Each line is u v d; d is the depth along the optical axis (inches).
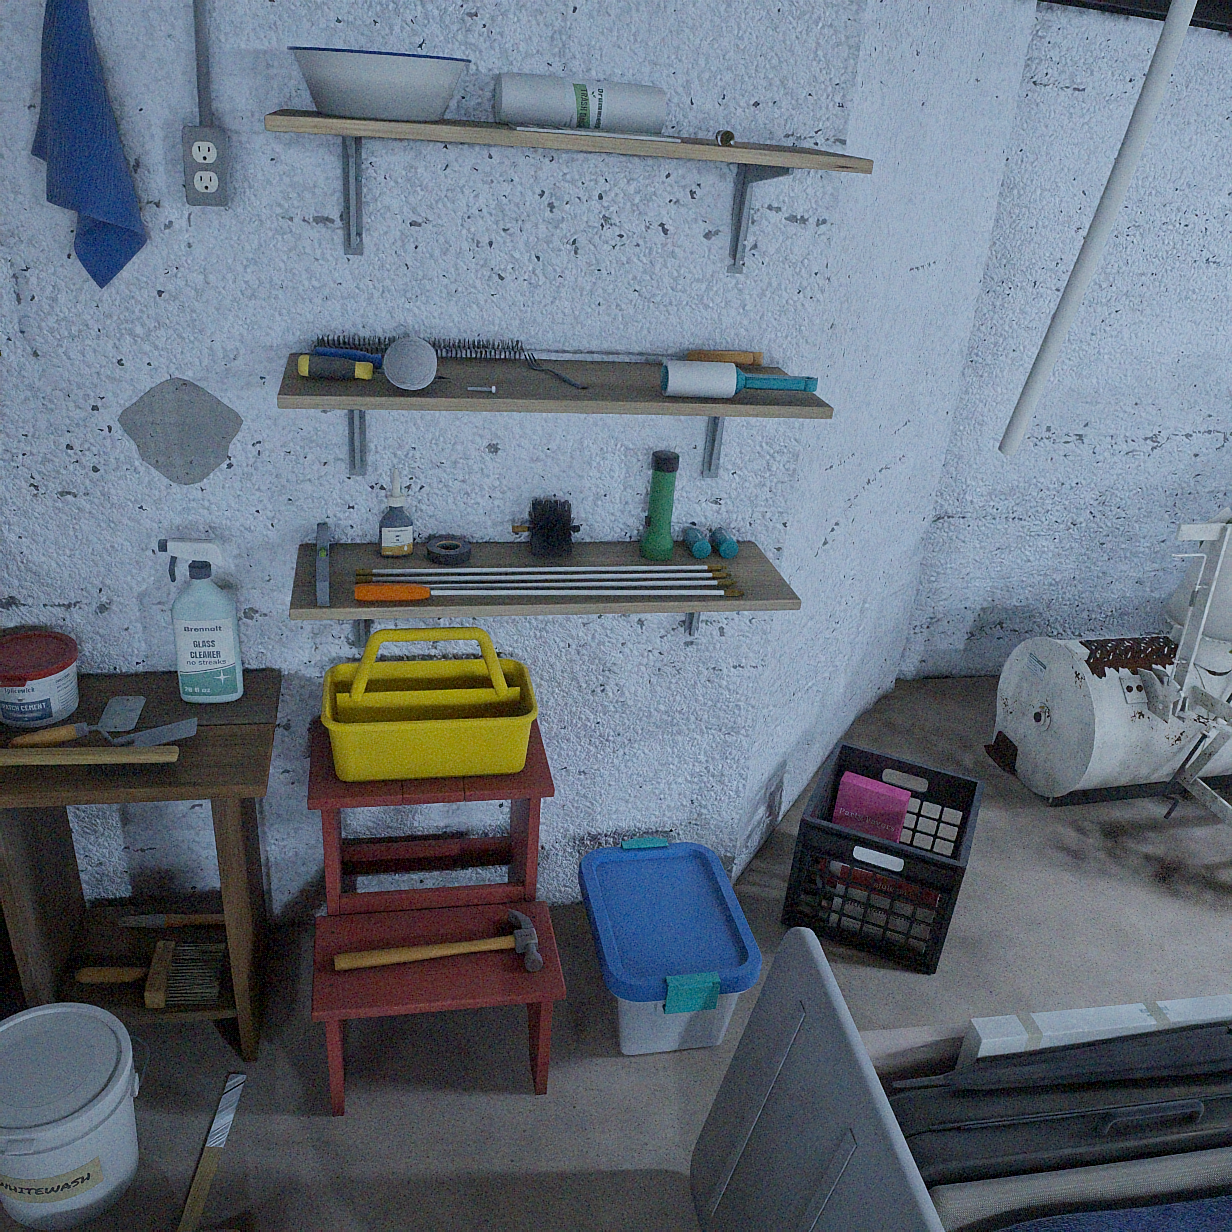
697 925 76.50
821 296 70.25
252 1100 69.50
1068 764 103.83
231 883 65.30
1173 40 13.09
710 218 66.61
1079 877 97.68
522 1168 66.84
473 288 65.48
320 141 60.22
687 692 81.81
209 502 68.08
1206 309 115.46
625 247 66.34
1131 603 131.73
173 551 64.44
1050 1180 51.33
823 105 64.93
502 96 57.29
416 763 69.10
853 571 98.75
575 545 73.87
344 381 59.82
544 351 67.26
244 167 60.18
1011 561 124.73
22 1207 58.76
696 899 78.98
